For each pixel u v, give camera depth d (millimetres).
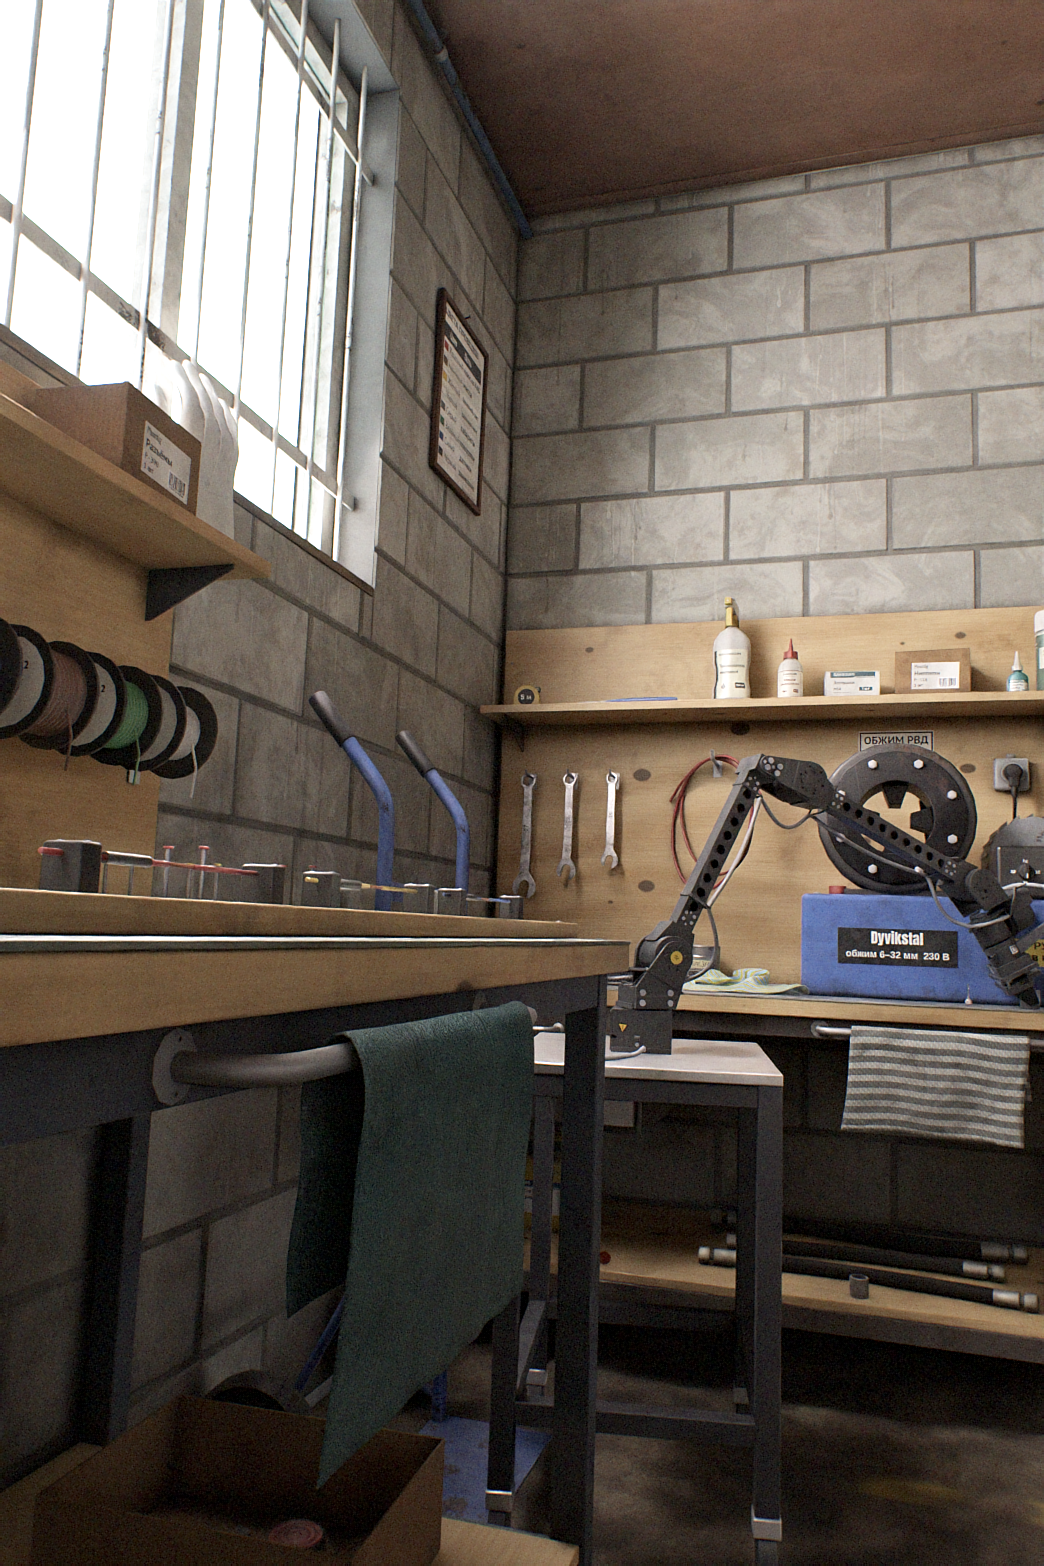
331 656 2048
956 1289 2037
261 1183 1808
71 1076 428
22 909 435
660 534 2901
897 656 2527
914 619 2656
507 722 2786
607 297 3035
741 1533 1587
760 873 2684
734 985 2178
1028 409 2667
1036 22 2410
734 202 2966
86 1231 1405
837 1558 1532
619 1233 2403
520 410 3069
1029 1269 2247
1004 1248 2279
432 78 2531
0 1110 393
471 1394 2024
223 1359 1701
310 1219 544
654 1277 2107
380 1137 534
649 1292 2103
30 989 370
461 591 2702
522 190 3020
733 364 2902
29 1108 406
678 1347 2292
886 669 2660
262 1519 1195
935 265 2780
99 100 1507
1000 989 2067
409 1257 569
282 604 1876
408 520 2398
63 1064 424
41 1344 1329
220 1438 1236
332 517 2266
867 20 2421
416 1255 578
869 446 2769
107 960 407
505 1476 1503
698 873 1827
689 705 2607
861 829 1949
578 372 3033
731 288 2932
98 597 1391
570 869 2827
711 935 2700
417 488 2446
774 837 2686
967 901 2045
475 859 2791
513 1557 1151
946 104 2655
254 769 1792
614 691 2854
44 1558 1019
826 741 2679
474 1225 667
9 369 1248
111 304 1540
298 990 543
